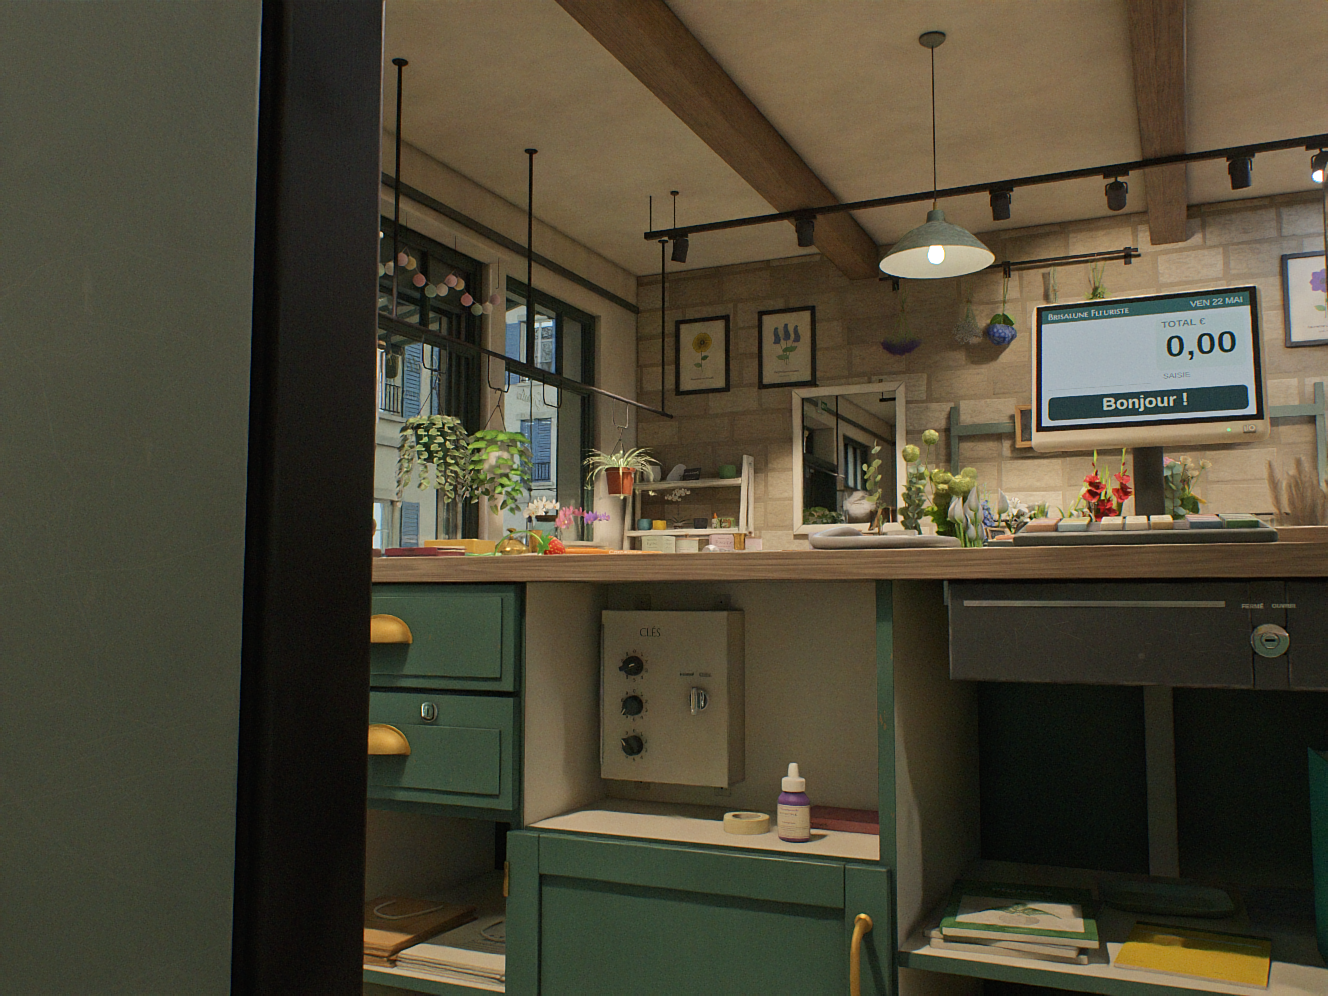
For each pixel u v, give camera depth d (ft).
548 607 5.245
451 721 5.103
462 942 5.466
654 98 16.067
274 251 0.914
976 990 5.763
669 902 4.625
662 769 5.338
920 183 19.357
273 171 0.919
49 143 0.712
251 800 0.877
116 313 0.753
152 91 0.786
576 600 5.488
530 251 17.803
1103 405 5.367
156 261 0.784
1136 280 20.735
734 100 15.485
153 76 0.787
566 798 5.336
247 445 0.857
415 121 16.851
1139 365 5.358
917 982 4.569
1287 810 5.457
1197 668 3.887
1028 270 21.545
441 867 6.724
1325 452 19.091
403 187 17.398
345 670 0.965
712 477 23.902
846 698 5.237
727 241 22.521
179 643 0.791
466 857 6.958
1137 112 15.024
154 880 0.765
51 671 0.701
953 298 22.091
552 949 4.828
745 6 13.563
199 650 0.807
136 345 0.767
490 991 5.004
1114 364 5.408
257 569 0.892
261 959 0.870
